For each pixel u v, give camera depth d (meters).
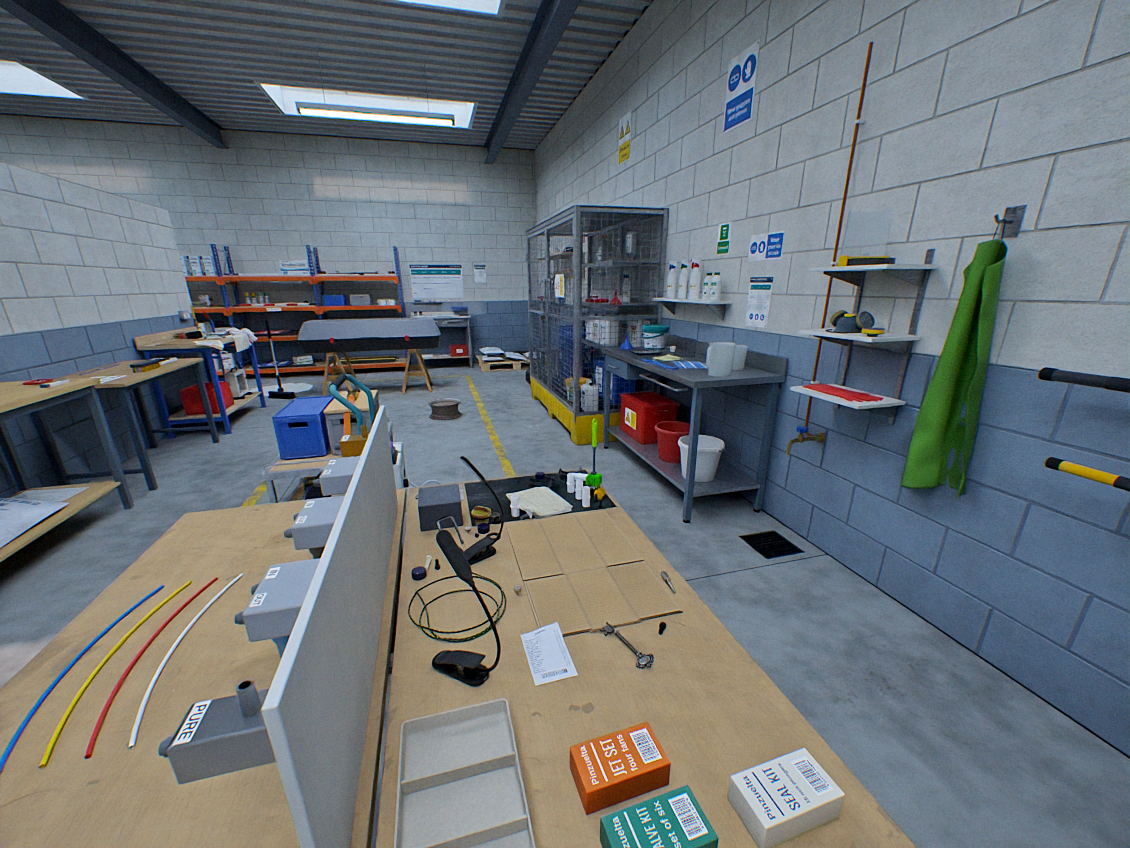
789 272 2.609
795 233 2.537
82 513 3.037
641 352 3.500
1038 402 1.576
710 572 2.373
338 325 5.860
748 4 2.722
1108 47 1.344
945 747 1.474
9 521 2.357
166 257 4.859
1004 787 1.357
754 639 1.926
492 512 1.310
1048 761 1.429
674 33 3.495
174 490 3.371
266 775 0.611
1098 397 1.432
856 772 1.401
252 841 0.539
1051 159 1.487
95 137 6.423
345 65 4.817
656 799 0.542
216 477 3.595
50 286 3.332
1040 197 1.522
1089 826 1.258
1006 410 1.667
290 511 1.326
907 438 2.031
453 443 4.327
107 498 3.250
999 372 1.677
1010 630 1.717
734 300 3.096
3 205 3.017
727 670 0.772
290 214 7.282
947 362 1.730
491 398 6.024
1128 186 1.331
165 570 1.054
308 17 3.983
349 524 0.688
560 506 1.324
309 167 7.163
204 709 0.437
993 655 1.780
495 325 8.641
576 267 3.755
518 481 1.500
